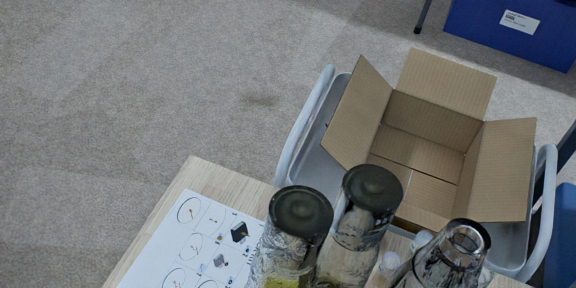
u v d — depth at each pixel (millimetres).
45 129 1968
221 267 873
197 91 2192
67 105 2050
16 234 1707
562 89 2542
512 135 1113
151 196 1863
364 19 2645
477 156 1110
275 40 2453
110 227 1769
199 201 942
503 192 1018
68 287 1629
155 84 2182
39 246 1694
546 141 2314
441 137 1238
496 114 2371
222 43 2389
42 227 1734
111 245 1732
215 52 2347
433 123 1222
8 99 2026
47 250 1690
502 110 2392
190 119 2097
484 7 2540
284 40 2462
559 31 2501
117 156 1943
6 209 1754
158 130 2042
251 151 2046
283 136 2115
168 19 2433
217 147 2034
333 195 1129
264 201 963
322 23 2578
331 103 1289
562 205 1411
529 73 2579
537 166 1201
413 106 1210
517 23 2538
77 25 2323
